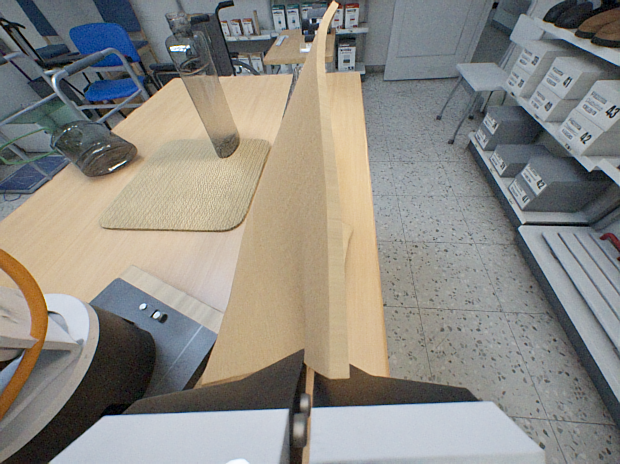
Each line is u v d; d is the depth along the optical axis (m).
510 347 1.008
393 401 0.051
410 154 1.913
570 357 0.974
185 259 0.288
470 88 2.628
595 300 0.950
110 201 0.364
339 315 0.051
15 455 0.117
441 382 0.943
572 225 1.270
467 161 1.818
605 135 0.937
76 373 0.131
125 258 0.294
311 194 0.082
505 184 1.453
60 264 0.293
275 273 0.137
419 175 1.744
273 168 0.146
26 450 0.120
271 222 0.141
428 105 2.427
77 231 0.327
